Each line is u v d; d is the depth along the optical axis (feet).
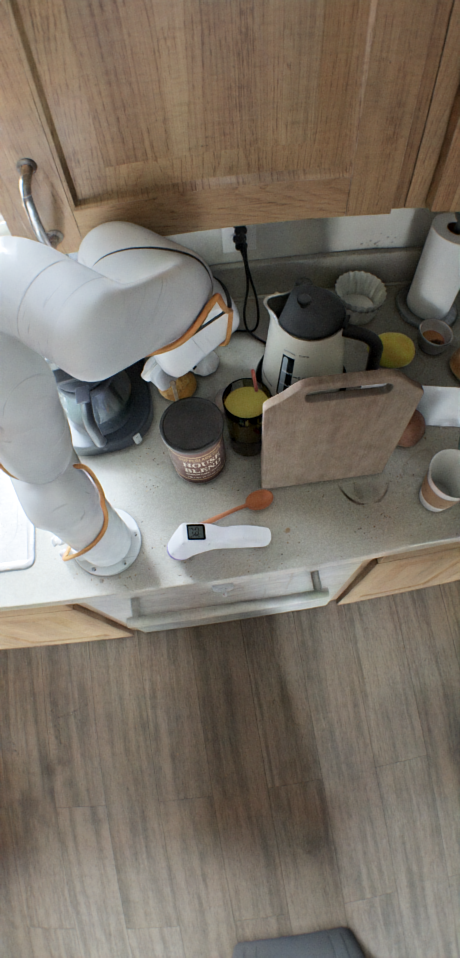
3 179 1.430
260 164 1.585
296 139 1.489
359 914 4.205
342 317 2.628
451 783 4.753
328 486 3.012
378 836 4.567
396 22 1.117
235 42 1.157
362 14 1.111
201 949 4.088
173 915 4.263
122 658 5.454
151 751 5.029
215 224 1.783
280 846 4.573
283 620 5.588
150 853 4.562
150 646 5.505
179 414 2.716
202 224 1.774
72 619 3.806
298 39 1.164
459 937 3.984
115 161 1.468
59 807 4.763
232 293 3.559
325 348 2.670
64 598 2.779
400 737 5.001
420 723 5.050
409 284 3.614
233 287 3.503
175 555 2.753
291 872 4.448
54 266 1.222
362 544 2.861
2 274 1.218
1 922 4.151
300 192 1.694
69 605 3.367
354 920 4.178
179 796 4.824
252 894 4.356
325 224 3.148
